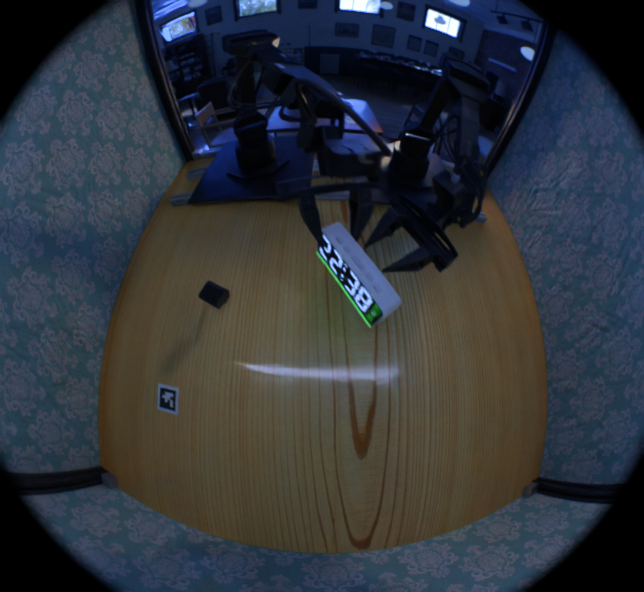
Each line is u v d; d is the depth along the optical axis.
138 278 0.489
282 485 0.315
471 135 0.260
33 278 0.165
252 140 0.529
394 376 0.407
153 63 0.264
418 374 0.408
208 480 0.305
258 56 0.202
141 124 0.387
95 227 0.348
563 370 0.315
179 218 0.573
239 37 0.184
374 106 2.983
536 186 0.412
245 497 0.297
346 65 3.973
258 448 0.346
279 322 0.450
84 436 0.244
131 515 0.169
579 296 0.288
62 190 0.204
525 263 0.523
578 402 0.223
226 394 0.387
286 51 3.485
